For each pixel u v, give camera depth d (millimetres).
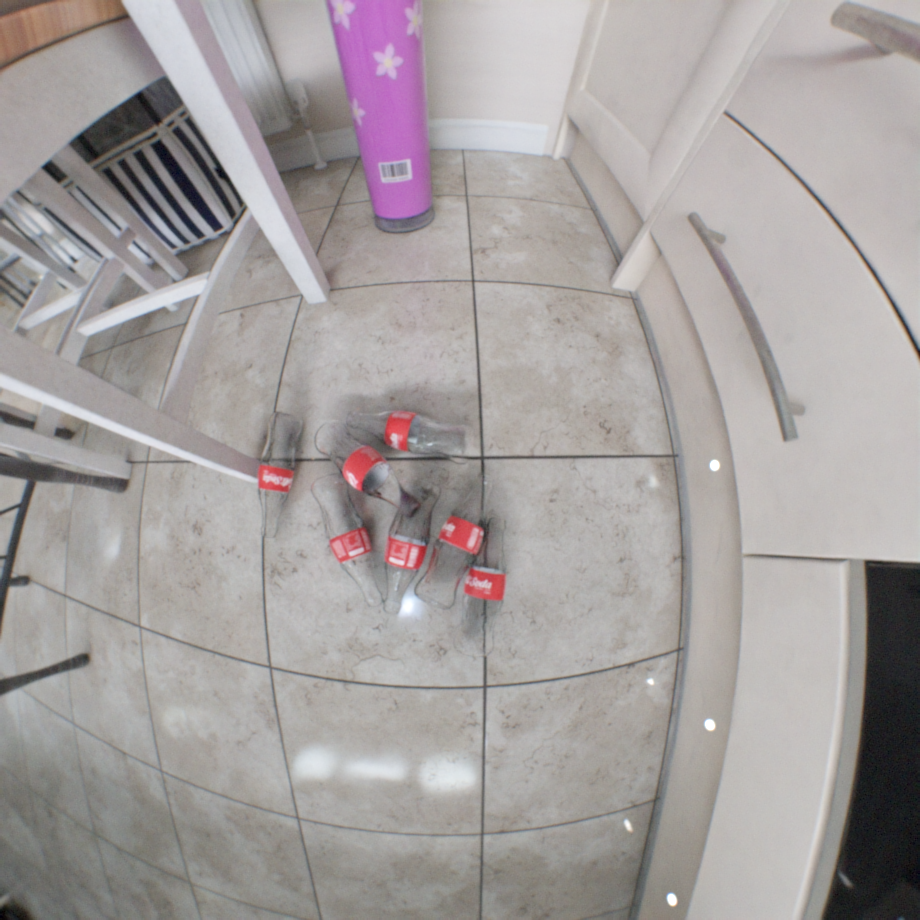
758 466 213
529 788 289
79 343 264
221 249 518
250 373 432
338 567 369
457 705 327
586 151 504
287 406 418
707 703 259
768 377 169
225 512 380
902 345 76
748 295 198
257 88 336
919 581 66
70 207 187
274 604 353
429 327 448
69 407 114
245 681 321
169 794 245
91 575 339
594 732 312
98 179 222
